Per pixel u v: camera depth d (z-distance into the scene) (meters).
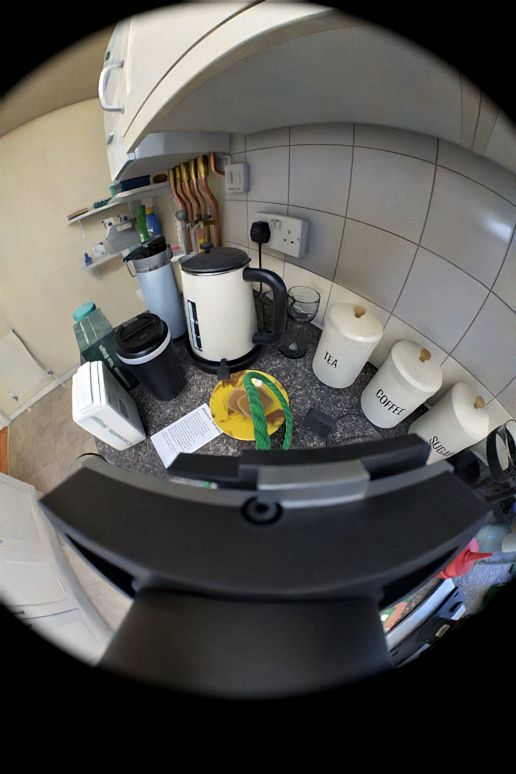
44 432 1.072
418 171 0.141
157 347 0.275
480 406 0.147
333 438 0.308
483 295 0.151
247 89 0.099
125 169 0.353
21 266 0.746
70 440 1.076
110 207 1.034
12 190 0.365
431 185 0.139
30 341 1.058
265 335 0.391
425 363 0.229
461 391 0.187
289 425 0.311
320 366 0.376
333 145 0.213
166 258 0.346
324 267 0.406
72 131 0.402
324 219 0.337
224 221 0.599
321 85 0.071
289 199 0.367
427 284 0.238
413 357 0.239
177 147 0.303
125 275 1.466
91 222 1.003
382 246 0.275
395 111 0.070
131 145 0.176
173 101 0.080
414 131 0.093
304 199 0.340
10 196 0.380
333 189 0.279
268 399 0.349
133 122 0.131
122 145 0.240
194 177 0.473
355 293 0.376
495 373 0.160
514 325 0.109
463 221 0.129
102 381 0.239
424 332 0.279
